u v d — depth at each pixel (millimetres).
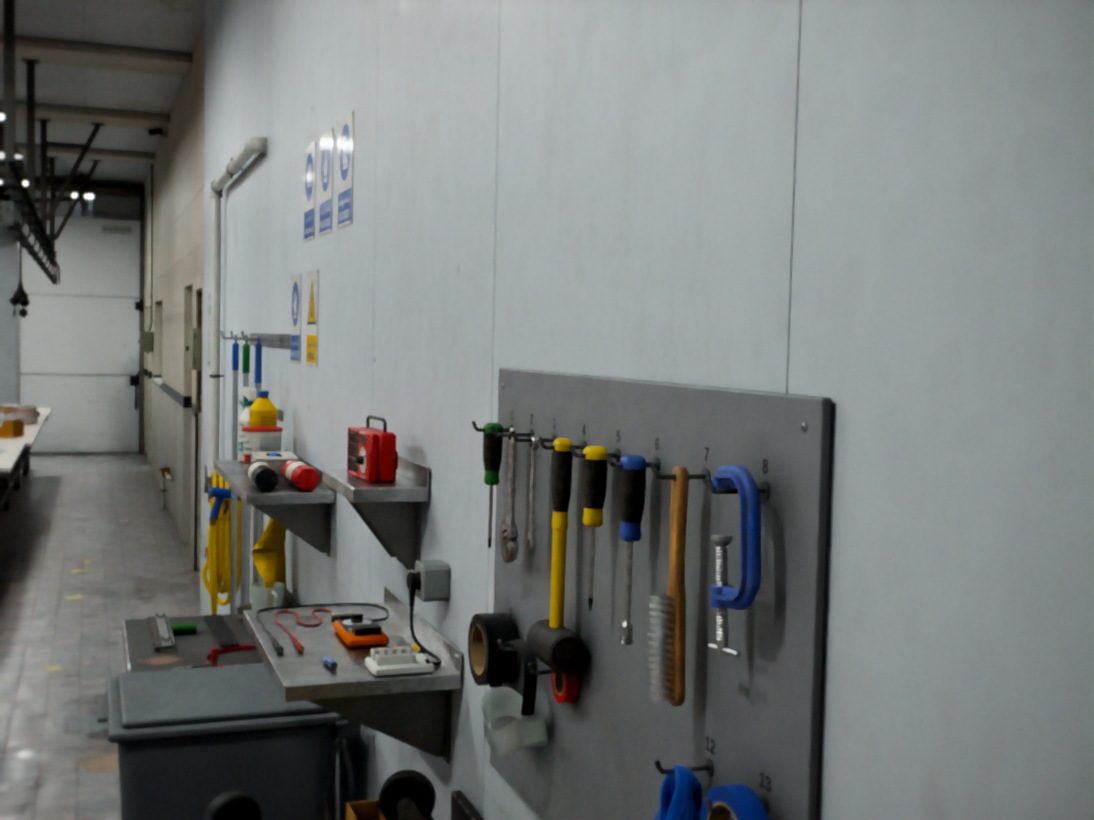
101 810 4835
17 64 10551
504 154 2131
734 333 1369
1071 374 899
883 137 1113
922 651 1059
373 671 2312
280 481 3807
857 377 1149
